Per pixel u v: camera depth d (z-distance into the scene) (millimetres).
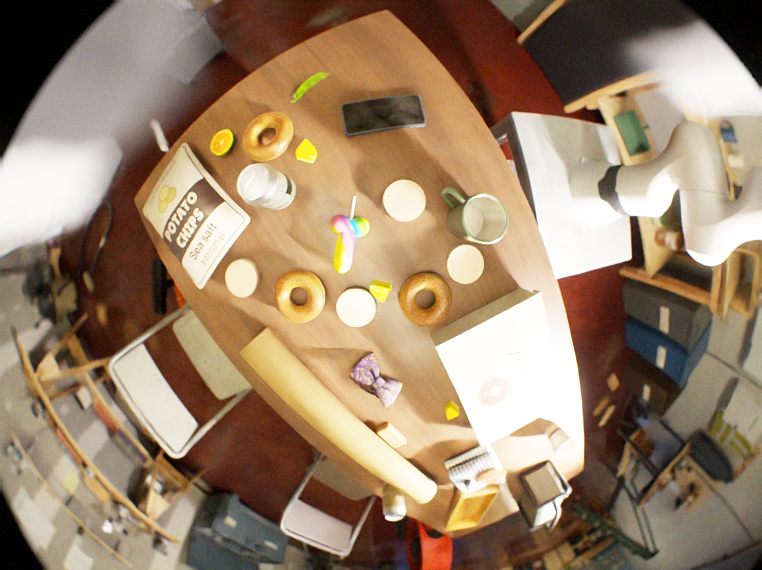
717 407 803
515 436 672
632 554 1849
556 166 432
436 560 1298
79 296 896
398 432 603
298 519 840
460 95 342
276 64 271
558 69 670
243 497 1809
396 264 459
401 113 345
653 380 1313
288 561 2076
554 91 850
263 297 453
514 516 2428
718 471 596
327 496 1813
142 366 555
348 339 503
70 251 730
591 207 429
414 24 667
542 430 683
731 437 540
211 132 309
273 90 299
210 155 329
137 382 518
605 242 508
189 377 1286
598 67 457
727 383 689
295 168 373
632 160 766
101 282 930
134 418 1310
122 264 939
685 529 906
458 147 385
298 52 267
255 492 1770
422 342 521
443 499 765
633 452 2046
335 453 621
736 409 515
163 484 1327
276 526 1922
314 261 441
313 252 434
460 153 390
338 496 1820
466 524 814
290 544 2291
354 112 337
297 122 338
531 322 454
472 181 412
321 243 430
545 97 872
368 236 435
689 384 1189
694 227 179
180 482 1336
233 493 1773
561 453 621
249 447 1538
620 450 2317
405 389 560
